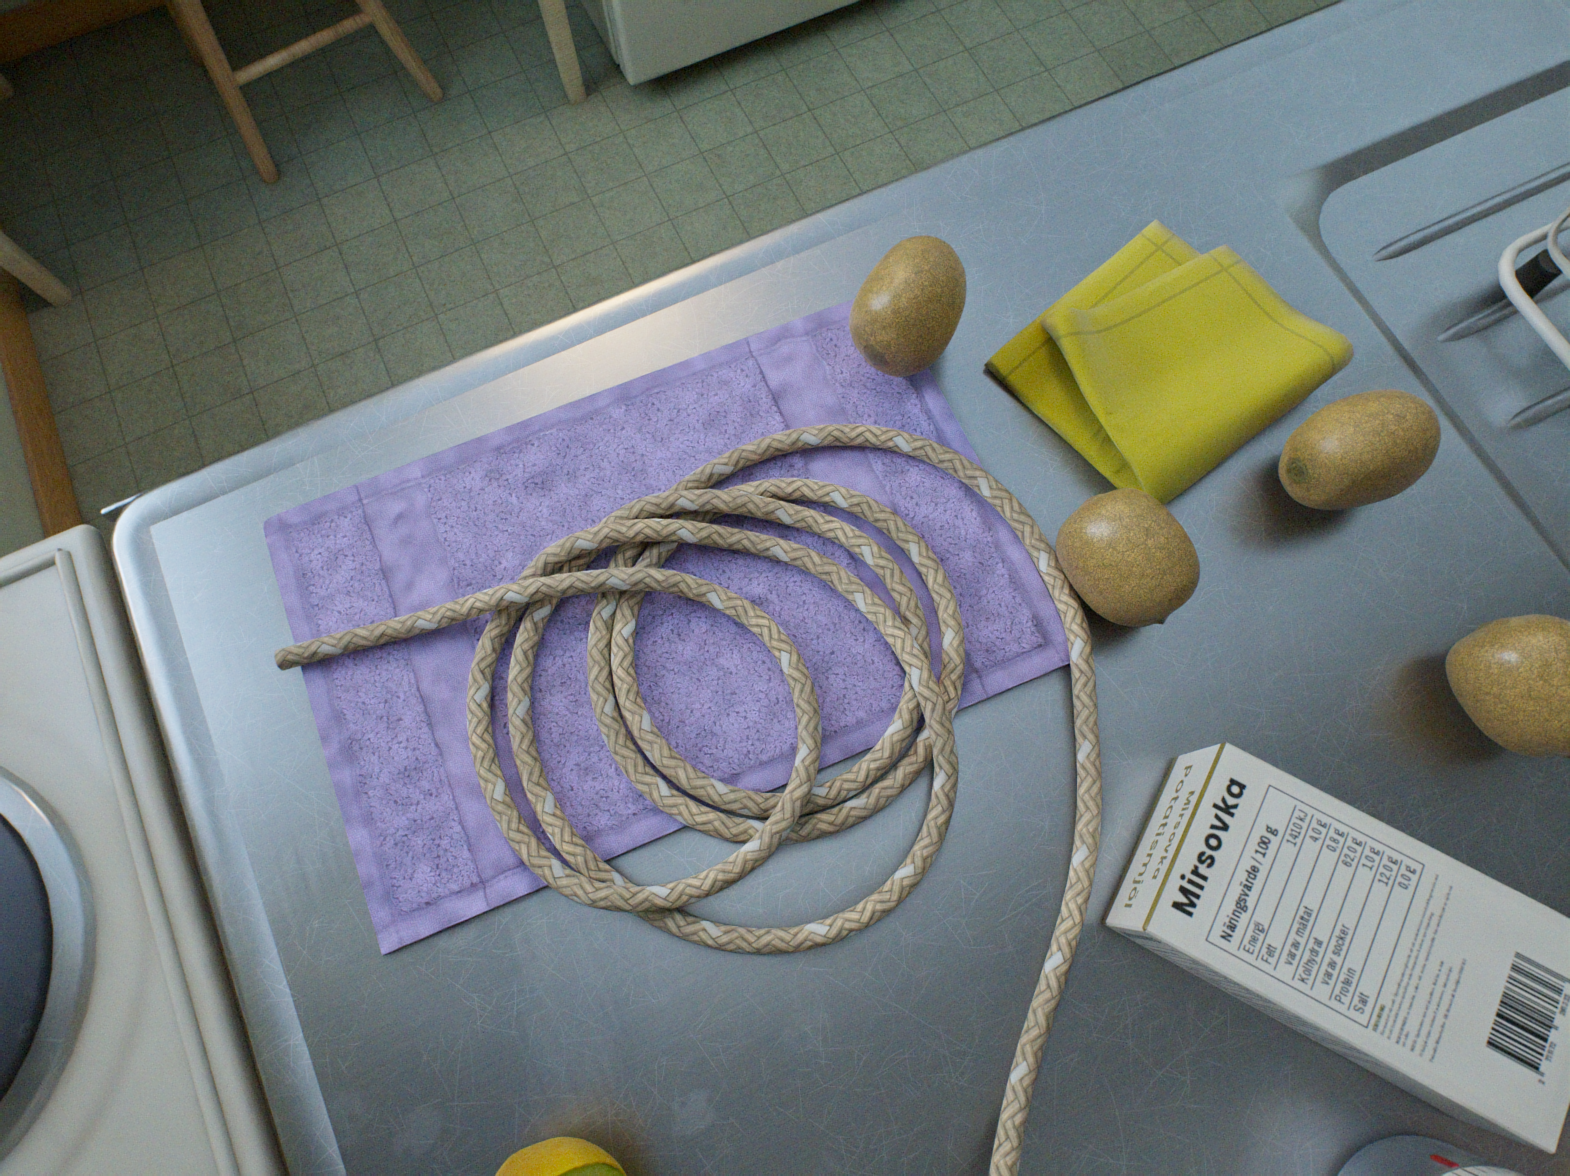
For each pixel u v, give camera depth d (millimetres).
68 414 1385
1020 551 345
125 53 1595
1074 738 328
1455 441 360
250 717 335
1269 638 338
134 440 1371
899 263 327
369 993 306
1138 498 306
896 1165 289
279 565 347
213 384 1397
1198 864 276
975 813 321
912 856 310
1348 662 335
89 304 1443
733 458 348
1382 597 342
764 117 1530
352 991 307
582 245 1460
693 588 330
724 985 306
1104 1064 297
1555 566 344
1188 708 331
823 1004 304
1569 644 288
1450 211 399
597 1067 299
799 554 336
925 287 324
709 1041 301
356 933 312
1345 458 314
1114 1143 290
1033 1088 288
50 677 343
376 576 346
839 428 351
